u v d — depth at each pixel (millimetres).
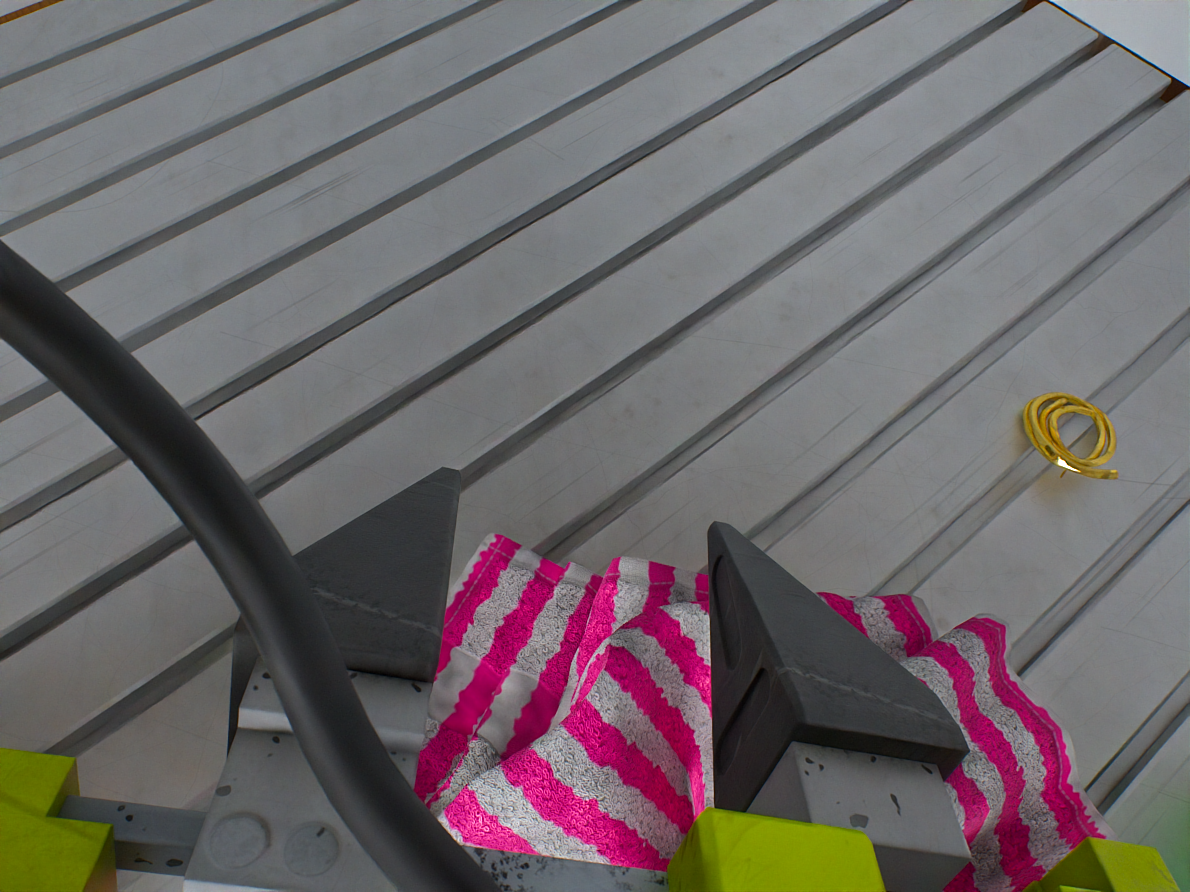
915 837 119
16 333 64
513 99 465
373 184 433
